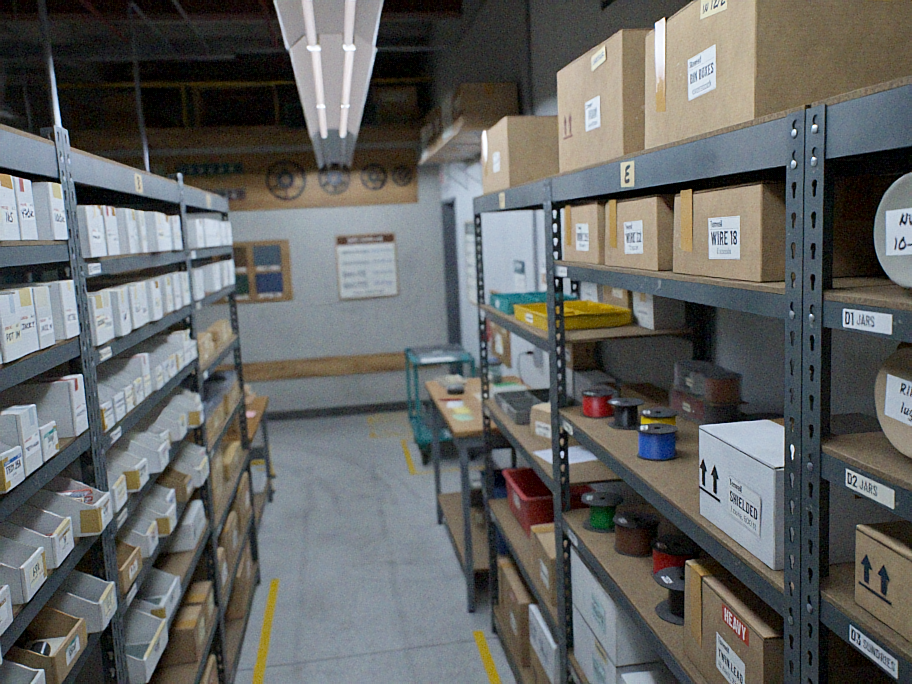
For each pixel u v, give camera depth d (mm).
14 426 1287
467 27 5698
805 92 1131
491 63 5048
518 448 2788
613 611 1933
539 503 3039
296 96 10307
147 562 2026
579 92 1903
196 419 2567
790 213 1022
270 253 7722
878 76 1143
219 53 6041
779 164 1044
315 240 7790
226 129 7537
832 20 1123
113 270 1899
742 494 1239
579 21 3272
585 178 1843
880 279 1105
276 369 7875
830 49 1128
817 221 966
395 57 8831
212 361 3215
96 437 1679
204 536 2797
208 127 7511
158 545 2147
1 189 1299
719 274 1264
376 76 10002
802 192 993
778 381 1954
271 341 7851
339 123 4782
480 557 3937
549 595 2550
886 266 891
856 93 886
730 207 1216
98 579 1641
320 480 5954
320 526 5016
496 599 3613
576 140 1949
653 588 1789
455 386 4490
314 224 7769
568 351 3272
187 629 2585
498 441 3707
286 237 7745
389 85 10464
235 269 7697
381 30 7604
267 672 3372
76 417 1557
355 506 5349
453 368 8030
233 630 3498
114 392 1893
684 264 1387
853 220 1155
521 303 2951
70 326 1563
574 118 1953
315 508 5350
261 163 7607
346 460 6444
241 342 7809
